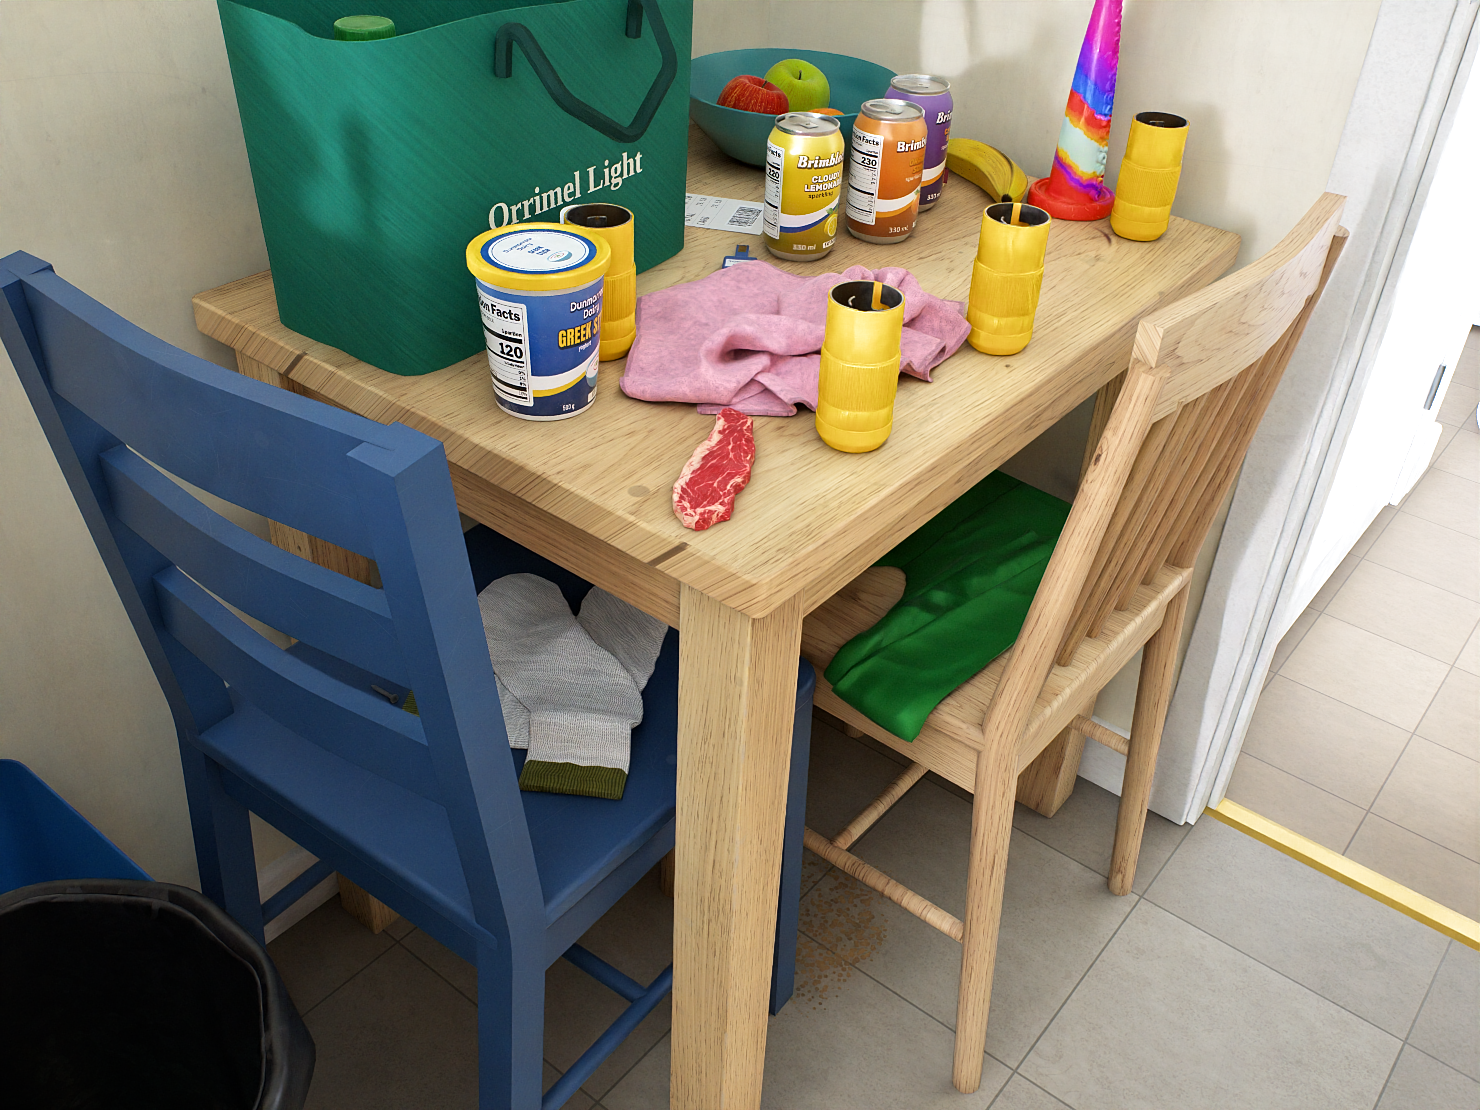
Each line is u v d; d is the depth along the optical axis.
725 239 1.221
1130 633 1.243
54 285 0.814
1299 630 2.002
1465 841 1.664
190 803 1.142
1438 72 1.147
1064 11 1.328
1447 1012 1.456
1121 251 1.234
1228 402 1.105
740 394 0.967
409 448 0.675
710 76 1.441
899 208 1.201
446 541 0.709
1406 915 1.564
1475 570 2.149
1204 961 1.499
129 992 0.859
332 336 1.012
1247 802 1.705
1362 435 1.832
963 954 1.261
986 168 1.324
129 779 1.250
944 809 1.674
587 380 0.937
